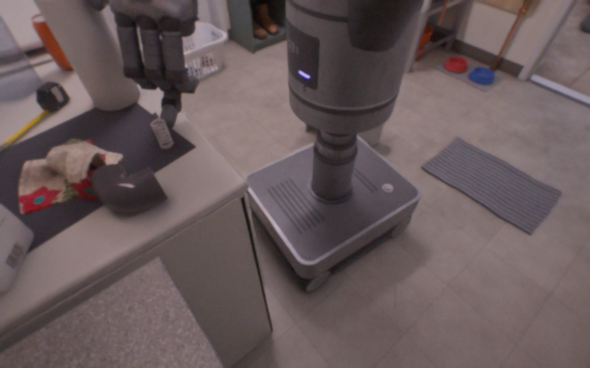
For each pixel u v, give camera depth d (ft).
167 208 1.716
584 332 4.116
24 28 2.895
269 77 8.122
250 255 2.399
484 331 4.119
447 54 8.956
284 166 4.779
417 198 4.391
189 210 1.708
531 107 7.326
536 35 7.424
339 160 3.808
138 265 1.652
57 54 2.500
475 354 3.942
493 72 7.961
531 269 4.689
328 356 3.920
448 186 5.741
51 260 1.512
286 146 6.420
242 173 5.928
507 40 7.786
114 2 1.592
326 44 2.446
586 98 7.549
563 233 5.099
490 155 6.219
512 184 5.753
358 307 4.314
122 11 1.612
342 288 4.487
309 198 4.379
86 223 1.650
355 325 4.161
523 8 7.226
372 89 2.720
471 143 6.504
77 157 1.642
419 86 7.880
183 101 7.421
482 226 5.180
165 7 1.597
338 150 3.678
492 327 4.152
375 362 3.879
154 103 2.344
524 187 5.708
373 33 2.261
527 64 7.812
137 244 1.575
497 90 7.779
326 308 4.303
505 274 4.636
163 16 1.623
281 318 4.215
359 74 2.582
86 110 2.285
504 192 5.629
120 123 2.187
